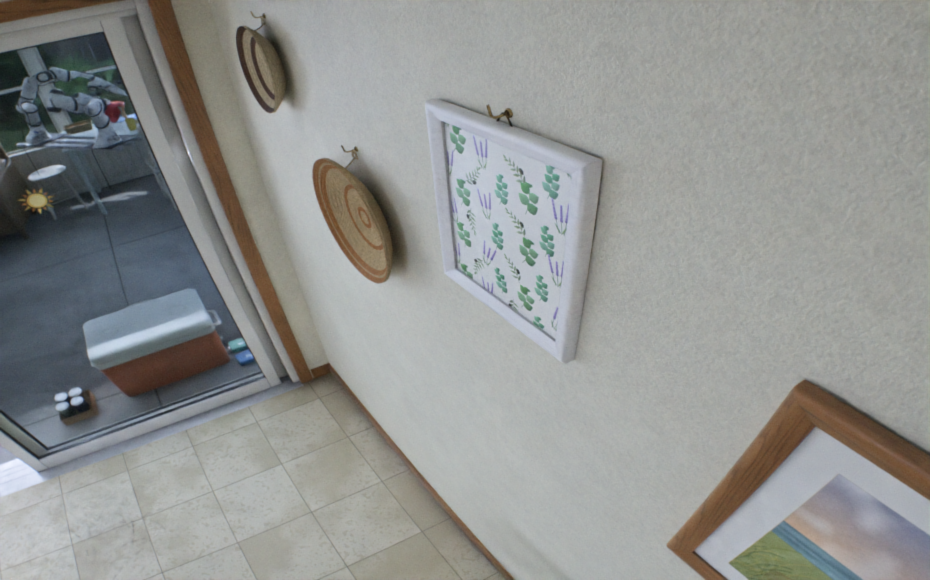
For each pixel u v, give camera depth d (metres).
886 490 0.369
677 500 0.654
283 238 2.061
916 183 0.278
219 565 1.818
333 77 0.919
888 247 0.310
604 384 0.675
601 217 0.534
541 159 0.538
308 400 2.532
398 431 2.020
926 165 0.268
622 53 0.411
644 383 0.603
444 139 0.688
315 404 2.510
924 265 0.295
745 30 0.318
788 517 0.479
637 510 0.756
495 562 1.773
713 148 0.389
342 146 0.968
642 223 0.491
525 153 0.556
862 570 0.420
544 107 0.522
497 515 1.442
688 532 0.629
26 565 1.769
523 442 1.003
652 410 0.614
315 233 1.574
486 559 1.839
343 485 2.131
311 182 1.353
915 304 0.309
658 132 0.424
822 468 0.419
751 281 0.418
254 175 1.849
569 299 0.615
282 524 1.975
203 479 2.152
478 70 0.577
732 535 0.571
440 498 1.999
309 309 2.349
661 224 0.472
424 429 1.636
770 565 0.534
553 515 1.067
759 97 0.337
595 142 0.489
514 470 1.128
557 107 0.507
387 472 2.182
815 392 0.395
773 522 0.501
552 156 0.515
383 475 2.170
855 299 0.346
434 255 0.925
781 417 0.423
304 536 1.932
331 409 2.482
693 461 0.590
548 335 0.716
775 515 0.494
